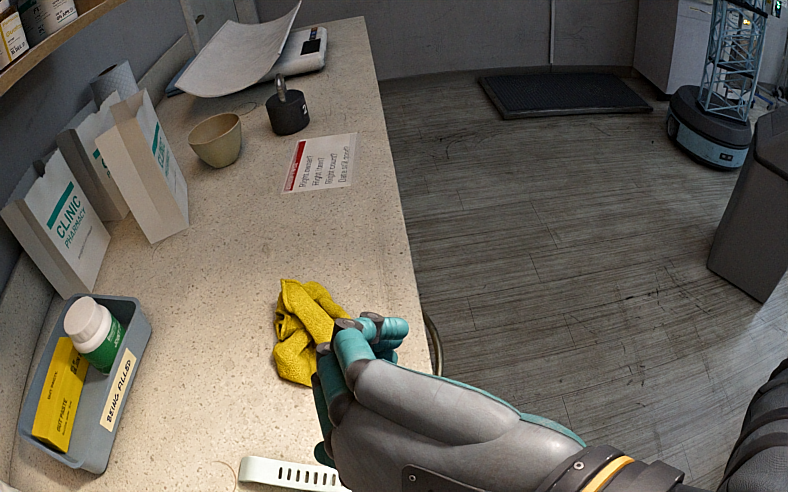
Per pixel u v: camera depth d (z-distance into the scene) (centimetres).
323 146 69.9
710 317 136.6
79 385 41.6
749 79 222.3
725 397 113.6
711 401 114.4
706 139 184.7
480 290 160.9
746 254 130.5
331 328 42.8
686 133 195.5
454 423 13.9
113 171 49.0
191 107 92.2
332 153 68.1
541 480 12.1
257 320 47.6
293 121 72.5
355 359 17.1
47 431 33.7
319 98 83.0
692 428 110.1
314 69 91.4
